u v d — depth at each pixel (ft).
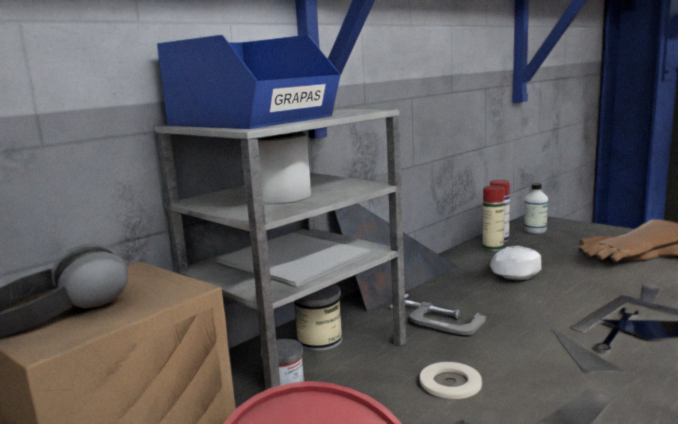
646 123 8.361
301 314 3.993
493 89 6.273
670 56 7.884
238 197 3.660
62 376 2.343
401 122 5.222
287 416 2.850
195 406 2.901
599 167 8.583
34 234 3.115
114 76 3.303
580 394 3.313
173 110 3.370
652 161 8.074
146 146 3.502
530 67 6.370
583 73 7.887
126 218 3.476
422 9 5.208
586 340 3.939
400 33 5.038
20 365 2.262
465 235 6.285
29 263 3.117
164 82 3.366
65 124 3.149
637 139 8.496
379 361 3.828
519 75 6.474
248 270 3.596
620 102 8.552
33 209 3.093
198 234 3.854
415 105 5.333
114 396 2.539
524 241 6.113
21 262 3.088
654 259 5.366
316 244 3.971
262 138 3.413
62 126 3.139
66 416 2.377
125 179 3.437
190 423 2.889
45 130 3.080
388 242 4.947
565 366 3.628
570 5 5.919
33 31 2.972
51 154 3.119
